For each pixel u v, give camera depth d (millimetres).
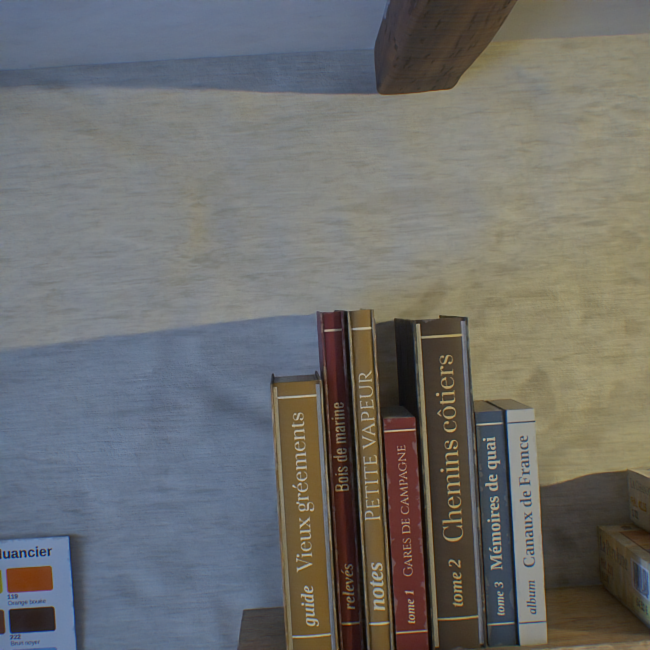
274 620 1140
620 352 1201
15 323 1187
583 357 1200
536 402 1199
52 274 1184
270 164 1190
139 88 1183
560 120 1197
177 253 1185
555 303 1201
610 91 1195
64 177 1180
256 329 1195
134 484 1193
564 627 1054
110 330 1191
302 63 1188
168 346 1191
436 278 1195
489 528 1009
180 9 985
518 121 1195
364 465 1000
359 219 1194
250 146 1190
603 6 1064
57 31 1034
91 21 1007
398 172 1194
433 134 1193
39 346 1189
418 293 1195
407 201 1196
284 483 996
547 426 1200
